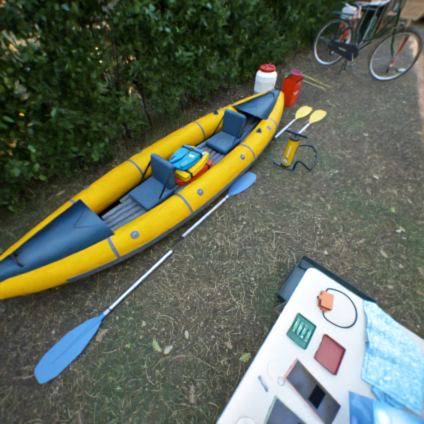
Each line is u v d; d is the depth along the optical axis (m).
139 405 1.063
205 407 1.055
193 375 1.134
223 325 1.282
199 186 1.679
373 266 1.509
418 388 0.544
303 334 0.645
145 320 1.306
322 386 0.571
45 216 1.828
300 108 2.959
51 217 1.468
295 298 0.724
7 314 1.336
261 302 1.364
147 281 1.456
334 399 0.554
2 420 1.033
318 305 0.699
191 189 1.657
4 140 1.412
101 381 1.123
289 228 1.721
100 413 1.046
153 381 1.121
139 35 1.880
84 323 1.280
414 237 1.655
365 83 3.527
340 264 1.522
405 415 0.464
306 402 0.551
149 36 2.036
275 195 1.953
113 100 2.165
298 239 1.656
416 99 3.137
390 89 3.368
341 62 4.159
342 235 1.674
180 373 1.141
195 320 1.303
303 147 2.417
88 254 1.293
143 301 1.377
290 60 4.286
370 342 0.618
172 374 1.139
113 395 1.078
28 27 1.337
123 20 1.647
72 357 1.173
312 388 0.568
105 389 1.102
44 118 1.710
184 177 1.839
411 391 0.545
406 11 2.824
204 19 2.163
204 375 1.134
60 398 1.082
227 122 2.271
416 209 1.831
